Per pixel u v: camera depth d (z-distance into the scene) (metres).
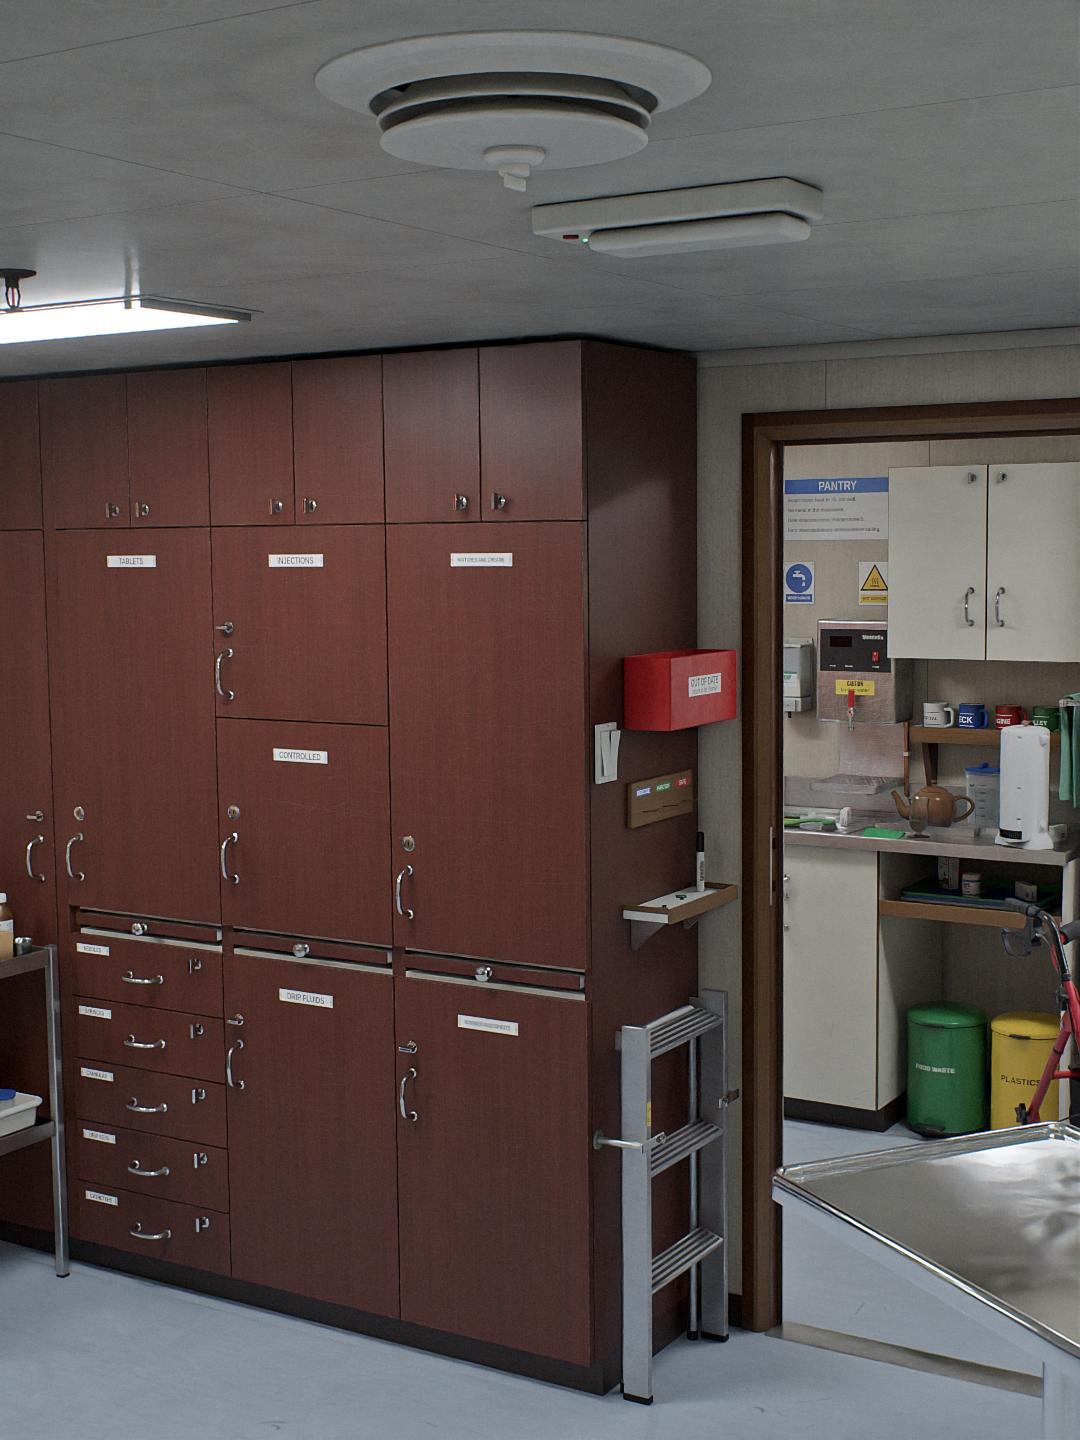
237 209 2.326
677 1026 4.071
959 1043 5.642
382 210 2.345
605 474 3.844
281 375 4.137
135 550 4.405
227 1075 4.342
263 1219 4.382
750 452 4.125
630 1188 3.927
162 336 3.748
